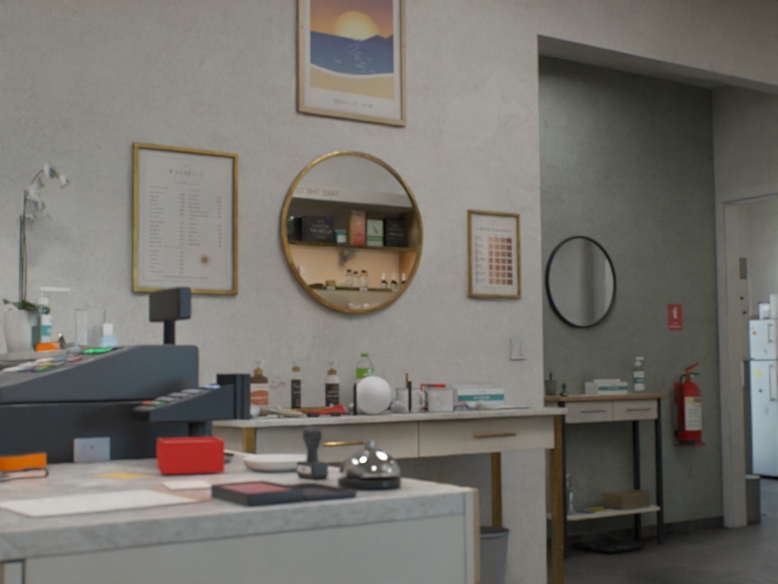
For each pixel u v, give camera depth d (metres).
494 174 4.219
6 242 3.183
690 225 6.749
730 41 5.050
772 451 9.397
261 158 3.663
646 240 6.525
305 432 1.473
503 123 4.259
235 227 3.576
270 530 1.178
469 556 1.323
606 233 6.344
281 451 3.176
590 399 5.818
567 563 5.554
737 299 6.832
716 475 6.745
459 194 4.118
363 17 3.917
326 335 3.762
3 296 3.169
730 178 6.788
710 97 6.926
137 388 1.828
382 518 1.258
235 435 3.196
